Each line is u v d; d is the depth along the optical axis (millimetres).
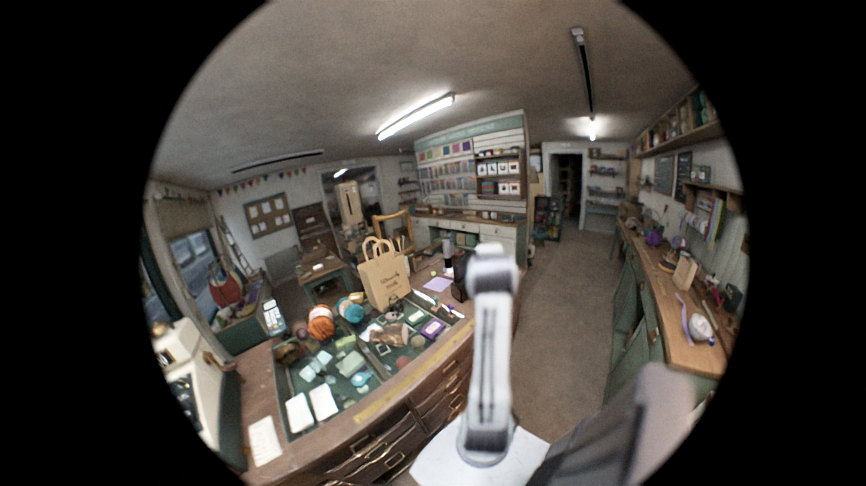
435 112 1875
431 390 570
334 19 345
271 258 2800
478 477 254
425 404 549
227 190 1967
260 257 2696
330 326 640
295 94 803
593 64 665
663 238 1265
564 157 4951
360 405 398
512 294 302
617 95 965
